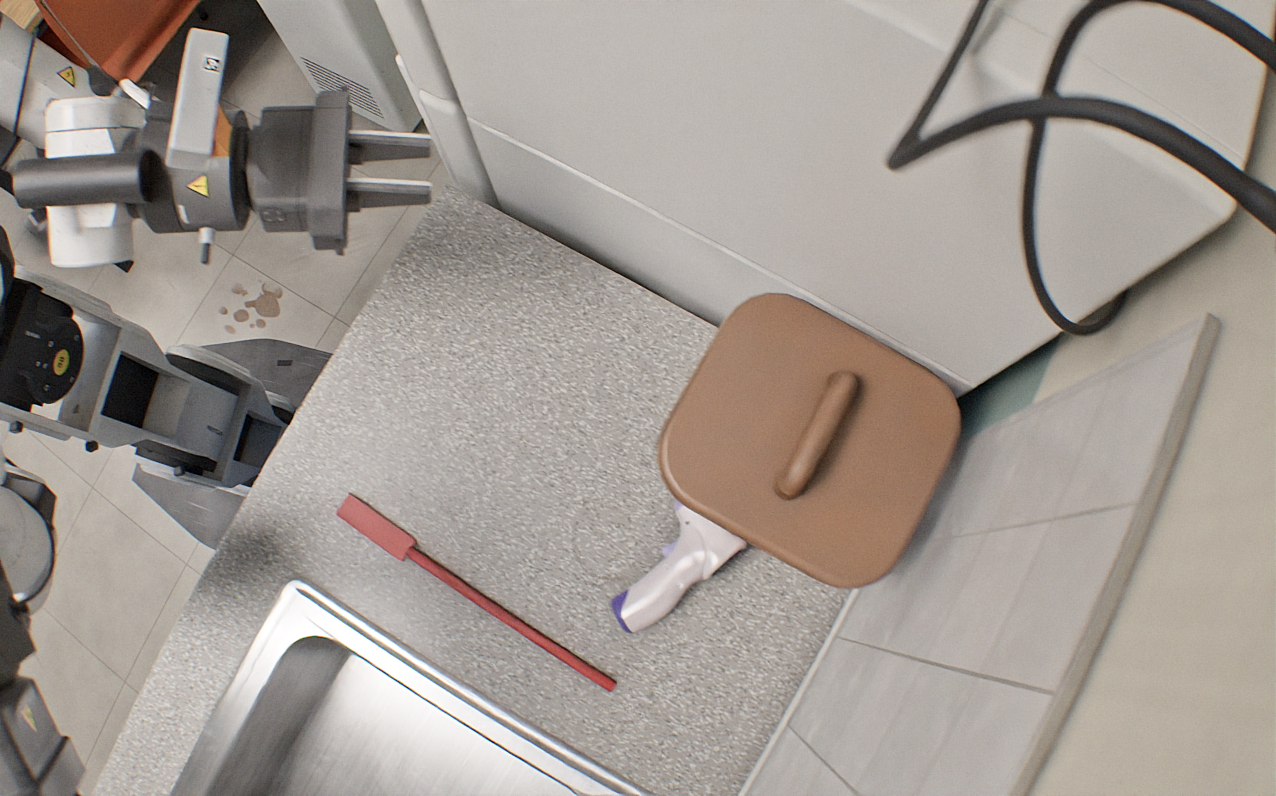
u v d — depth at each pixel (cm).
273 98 200.6
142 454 111.6
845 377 64.6
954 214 50.3
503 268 92.7
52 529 53.4
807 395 67.5
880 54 41.0
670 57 51.5
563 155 74.6
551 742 81.2
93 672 169.1
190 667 83.2
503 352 90.6
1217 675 25.8
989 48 37.7
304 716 96.7
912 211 52.8
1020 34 37.9
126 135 52.6
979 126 21.4
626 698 82.6
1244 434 31.9
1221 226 43.5
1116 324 54.1
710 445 66.7
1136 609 33.9
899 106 44.0
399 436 88.7
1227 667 25.4
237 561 85.8
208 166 52.3
